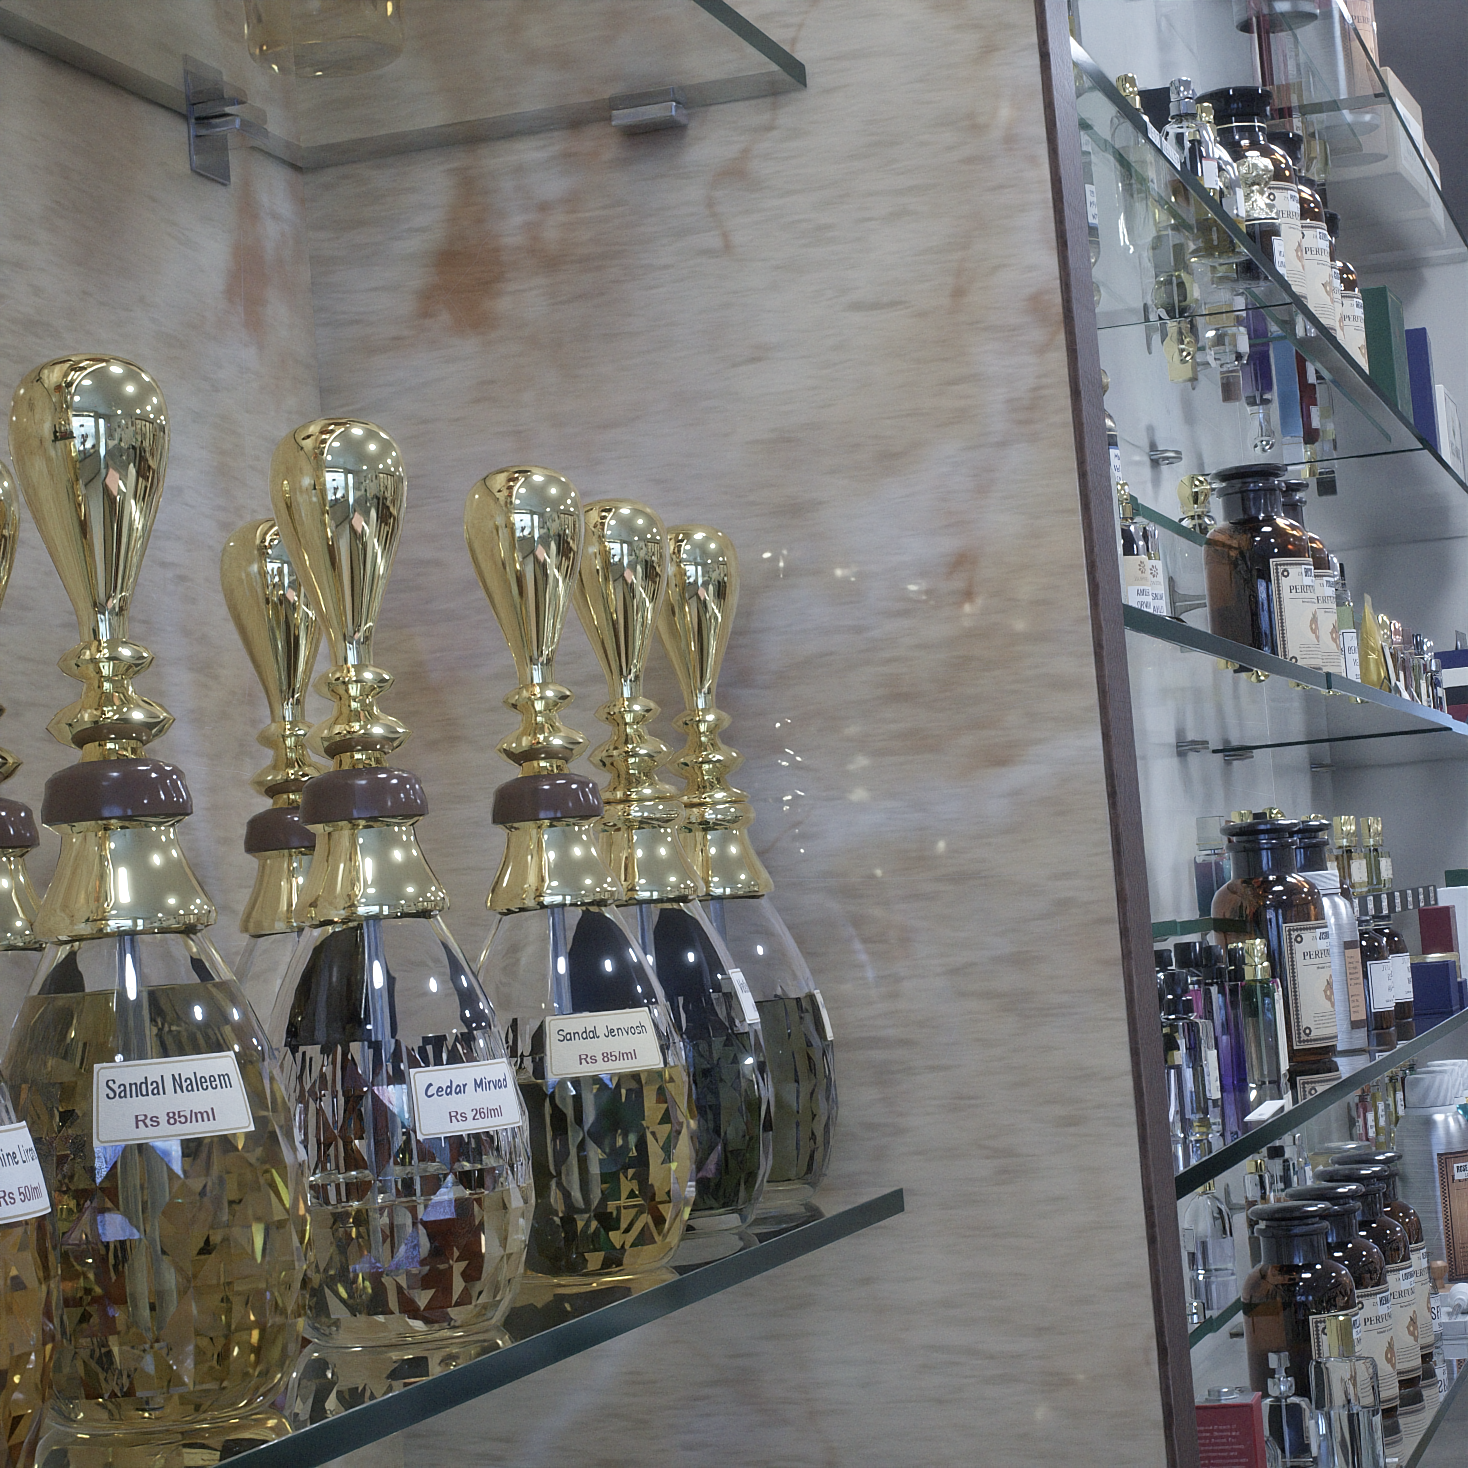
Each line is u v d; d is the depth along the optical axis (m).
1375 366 3.533
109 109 1.222
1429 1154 3.474
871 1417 1.297
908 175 1.307
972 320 1.297
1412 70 5.462
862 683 1.306
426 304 1.366
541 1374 1.338
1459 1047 4.442
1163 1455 1.263
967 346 1.298
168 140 1.266
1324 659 2.880
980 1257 1.286
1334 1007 2.637
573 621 1.343
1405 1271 2.863
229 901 1.253
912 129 1.307
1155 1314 1.265
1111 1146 1.272
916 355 1.304
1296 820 2.644
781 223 1.322
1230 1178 3.396
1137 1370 1.267
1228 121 2.693
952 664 1.296
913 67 1.307
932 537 1.300
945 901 1.294
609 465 1.340
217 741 1.257
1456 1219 3.468
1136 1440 1.266
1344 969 2.701
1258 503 2.771
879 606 1.305
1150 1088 1.279
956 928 1.292
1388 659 3.423
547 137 1.352
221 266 1.300
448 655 1.359
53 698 1.139
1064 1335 1.275
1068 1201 1.276
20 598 1.124
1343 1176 2.868
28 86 1.164
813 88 1.319
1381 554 4.491
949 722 1.296
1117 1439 1.268
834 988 1.306
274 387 1.337
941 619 1.298
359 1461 1.314
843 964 1.306
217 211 1.302
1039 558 1.287
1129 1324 1.268
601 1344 1.331
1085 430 1.283
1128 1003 1.271
